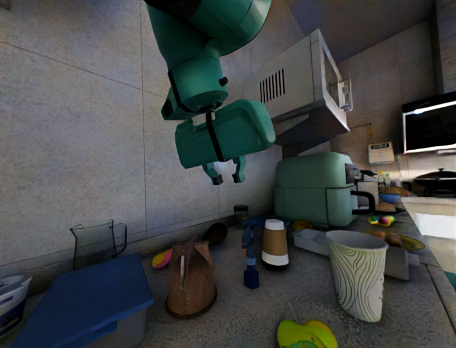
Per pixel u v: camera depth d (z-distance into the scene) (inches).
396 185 57.60
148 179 18.82
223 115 8.36
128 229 17.08
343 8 54.78
